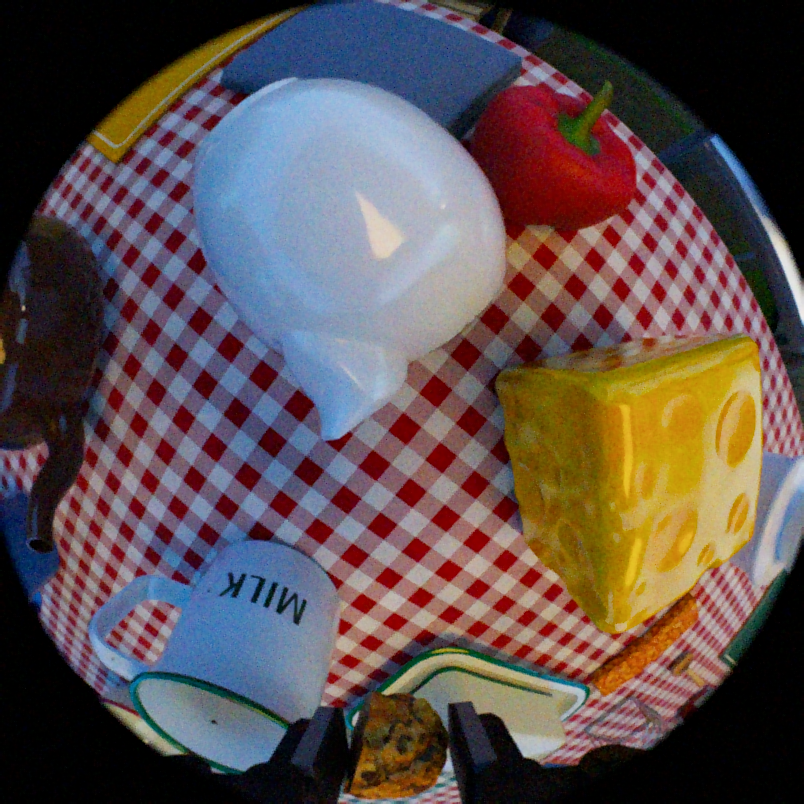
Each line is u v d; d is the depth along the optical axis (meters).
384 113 0.080
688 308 0.202
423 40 0.145
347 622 0.211
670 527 0.102
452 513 0.206
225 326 0.184
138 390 0.184
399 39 0.145
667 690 0.263
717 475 0.101
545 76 0.173
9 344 0.088
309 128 0.075
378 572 0.208
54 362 0.118
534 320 0.196
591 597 0.119
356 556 0.206
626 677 0.227
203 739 0.105
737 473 0.102
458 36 0.146
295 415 0.193
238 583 0.152
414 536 0.206
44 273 0.101
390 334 0.106
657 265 0.196
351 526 0.203
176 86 0.150
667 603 0.106
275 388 0.191
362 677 0.219
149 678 0.083
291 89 0.076
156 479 0.192
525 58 0.169
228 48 0.148
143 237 0.172
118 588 0.199
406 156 0.082
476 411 0.200
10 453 0.178
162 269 0.176
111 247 0.170
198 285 0.180
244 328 0.185
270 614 0.140
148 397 0.185
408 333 0.109
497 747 0.058
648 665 0.247
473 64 0.150
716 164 0.281
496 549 0.211
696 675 0.248
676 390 0.094
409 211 0.085
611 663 0.231
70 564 0.194
